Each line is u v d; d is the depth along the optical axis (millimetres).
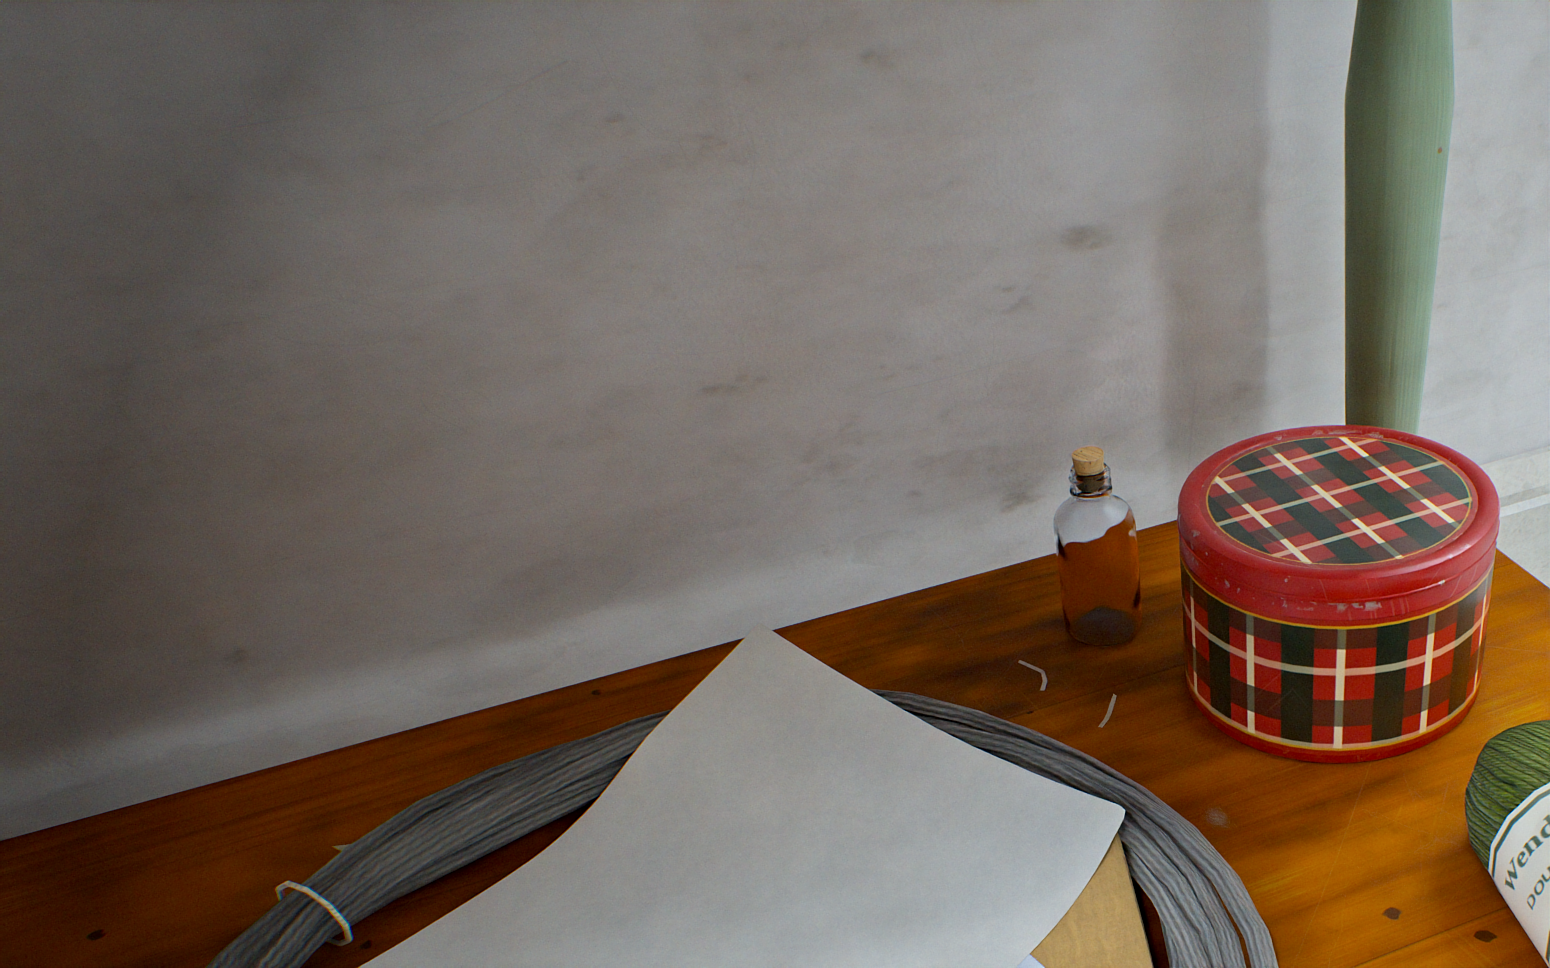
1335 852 597
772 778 630
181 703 714
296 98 596
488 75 620
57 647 675
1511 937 556
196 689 713
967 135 721
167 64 572
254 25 576
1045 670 708
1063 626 738
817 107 683
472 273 661
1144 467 879
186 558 677
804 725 641
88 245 594
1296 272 847
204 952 580
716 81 659
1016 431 827
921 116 706
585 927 576
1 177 570
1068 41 716
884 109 697
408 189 631
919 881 586
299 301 637
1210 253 816
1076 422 840
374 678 748
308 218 621
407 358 669
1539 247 912
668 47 643
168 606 686
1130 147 760
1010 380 807
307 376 656
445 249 650
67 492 641
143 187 591
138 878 617
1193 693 675
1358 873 587
